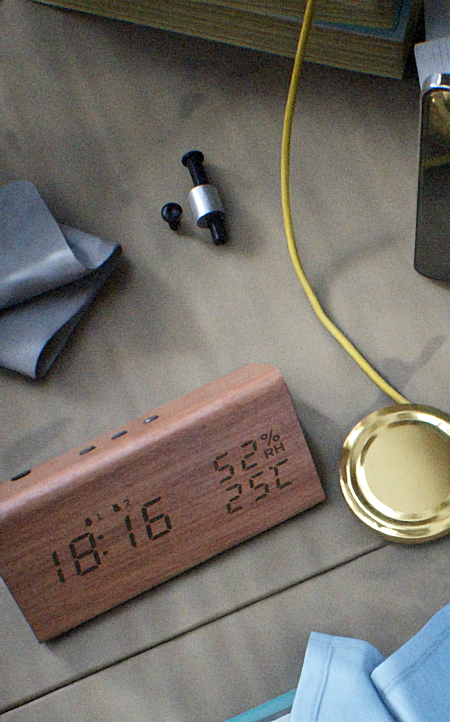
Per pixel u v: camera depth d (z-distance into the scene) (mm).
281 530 765
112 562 725
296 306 802
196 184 811
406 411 772
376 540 765
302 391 788
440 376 794
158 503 718
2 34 845
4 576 702
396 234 818
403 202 824
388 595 757
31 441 773
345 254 813
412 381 792
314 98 841
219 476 725
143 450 698
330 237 815
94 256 776
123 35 848
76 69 840
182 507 725
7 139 825
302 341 796
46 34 846
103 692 736
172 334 794
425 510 756
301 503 756
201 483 722
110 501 705
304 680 701
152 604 750
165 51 846
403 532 753
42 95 834
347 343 789
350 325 800
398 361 795
